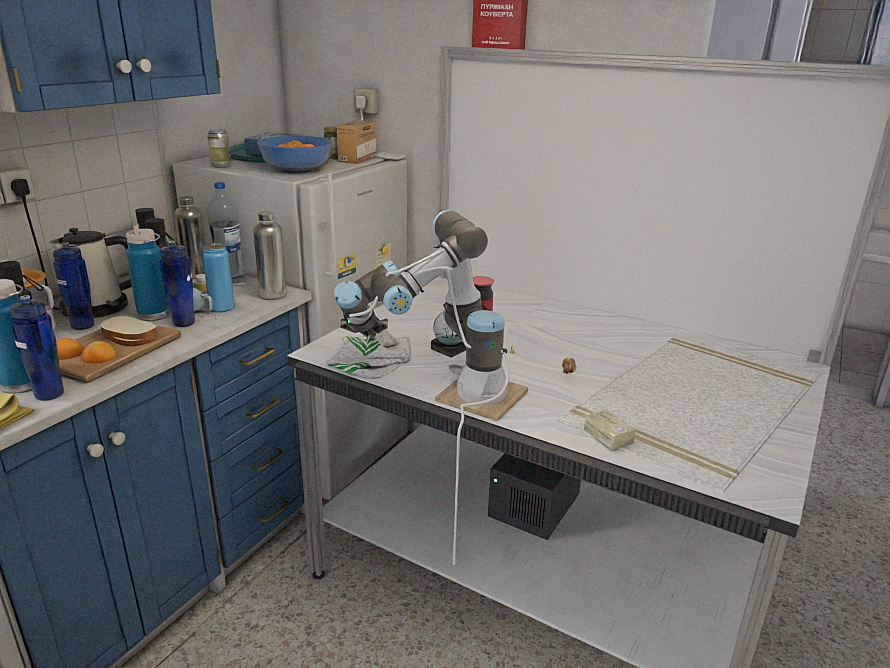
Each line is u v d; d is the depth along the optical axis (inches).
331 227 83.06
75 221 81.75
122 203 86.73
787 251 74.72
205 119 95.57
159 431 70.38
